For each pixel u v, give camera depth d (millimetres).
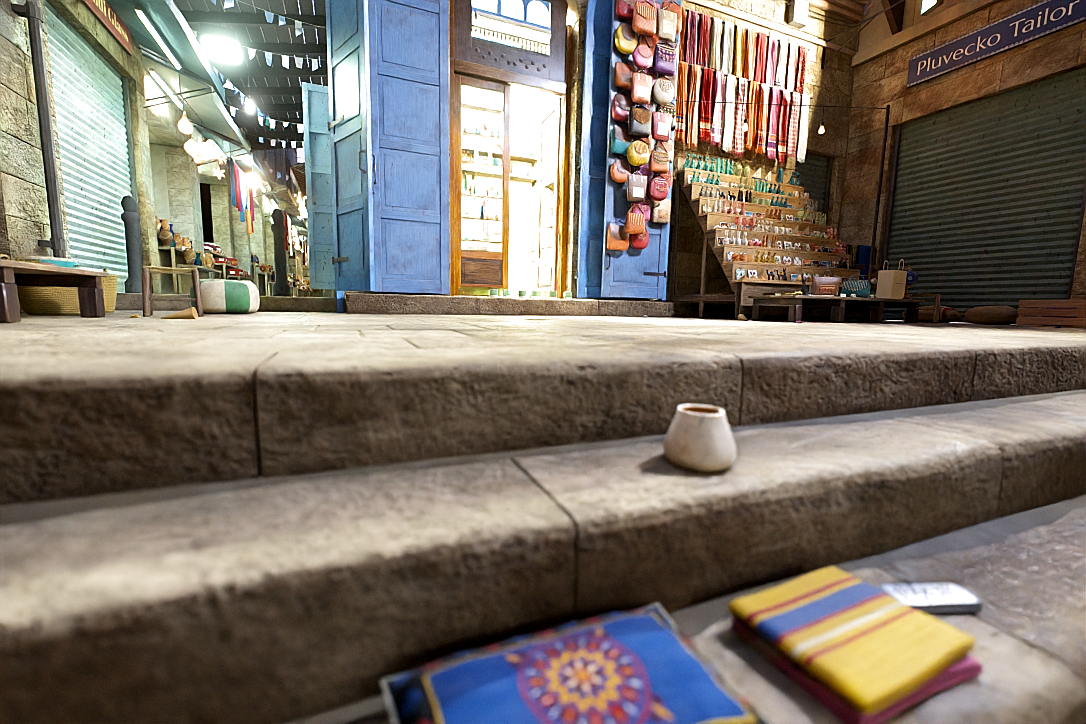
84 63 4820
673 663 522
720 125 5555
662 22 4745
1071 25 4589
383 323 2466
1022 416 1376
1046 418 1356
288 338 1373
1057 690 620
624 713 457
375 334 1615
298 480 774
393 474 814
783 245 5353
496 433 921
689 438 854
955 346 1596
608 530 671
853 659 593
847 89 6565
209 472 741
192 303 3411
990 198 5330
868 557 916
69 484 676
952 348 1522
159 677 478
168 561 532
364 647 558
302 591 525
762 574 812
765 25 5848
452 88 4681
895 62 6078
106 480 692
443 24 4344
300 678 533
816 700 584
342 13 3823
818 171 6726
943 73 5559
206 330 1650
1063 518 1122
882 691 543
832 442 1065
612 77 4823
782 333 2234
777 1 5911
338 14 3873
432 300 4434
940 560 920
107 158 5234
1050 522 1096
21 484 655
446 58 4391
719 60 5553
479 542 606
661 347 1315
